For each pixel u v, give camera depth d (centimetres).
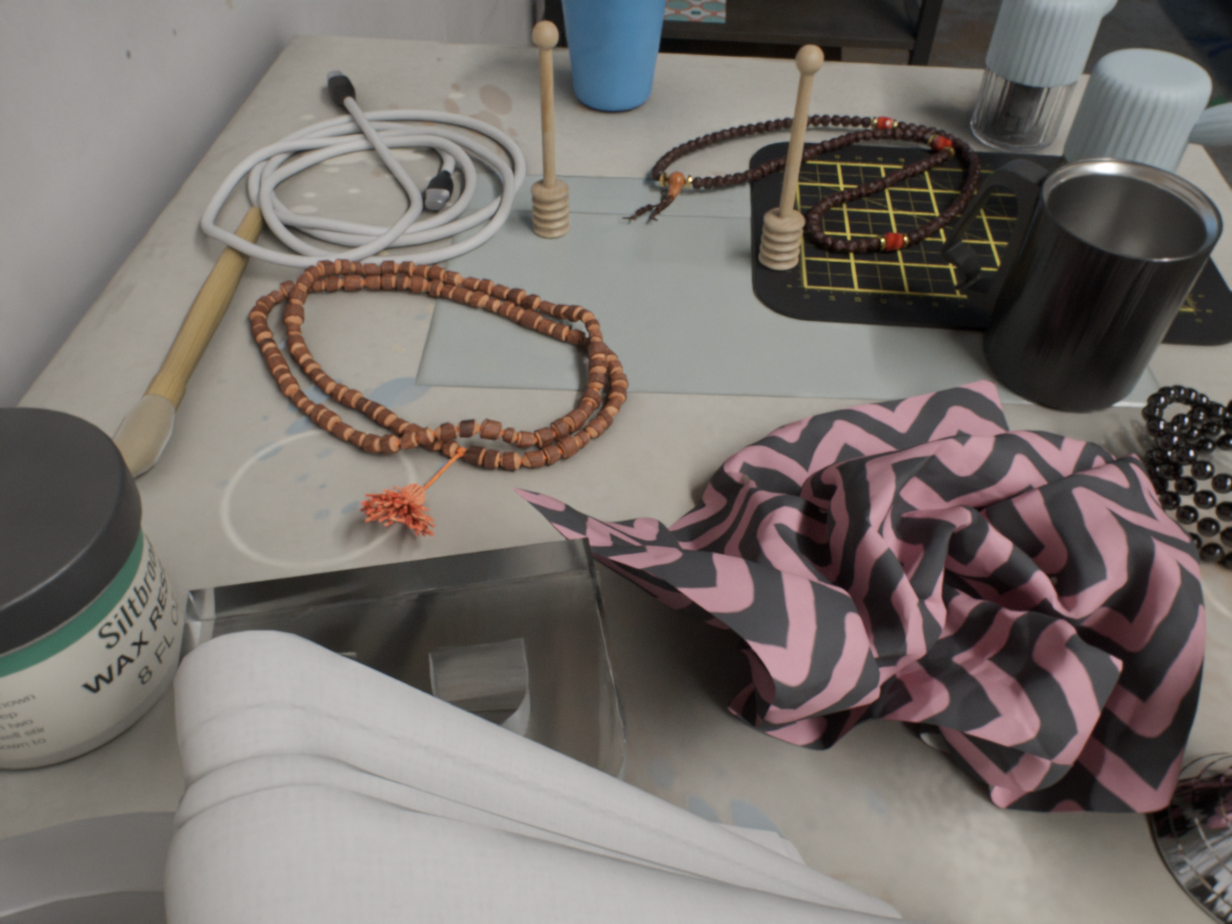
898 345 47.7
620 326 48.4
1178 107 46.4
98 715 31.2
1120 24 292.4
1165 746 29.5
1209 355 47.7
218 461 41.5
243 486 40.6
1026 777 29.9
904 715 29.9
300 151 59.7
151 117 55.1
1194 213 41.2
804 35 175.5
